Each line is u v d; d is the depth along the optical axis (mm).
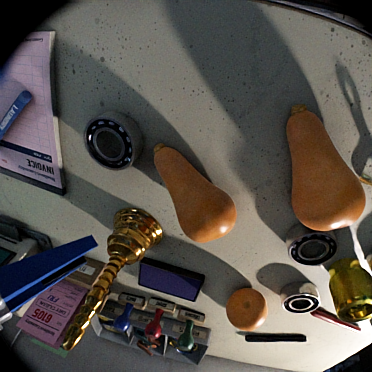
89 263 385
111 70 199
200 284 365
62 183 291
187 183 212
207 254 327
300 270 311
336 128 193
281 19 153
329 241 245
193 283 356
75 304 337
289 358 511
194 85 196
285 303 332
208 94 198
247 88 189
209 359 572
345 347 438
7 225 351
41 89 212
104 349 546
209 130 218
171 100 207
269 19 154
